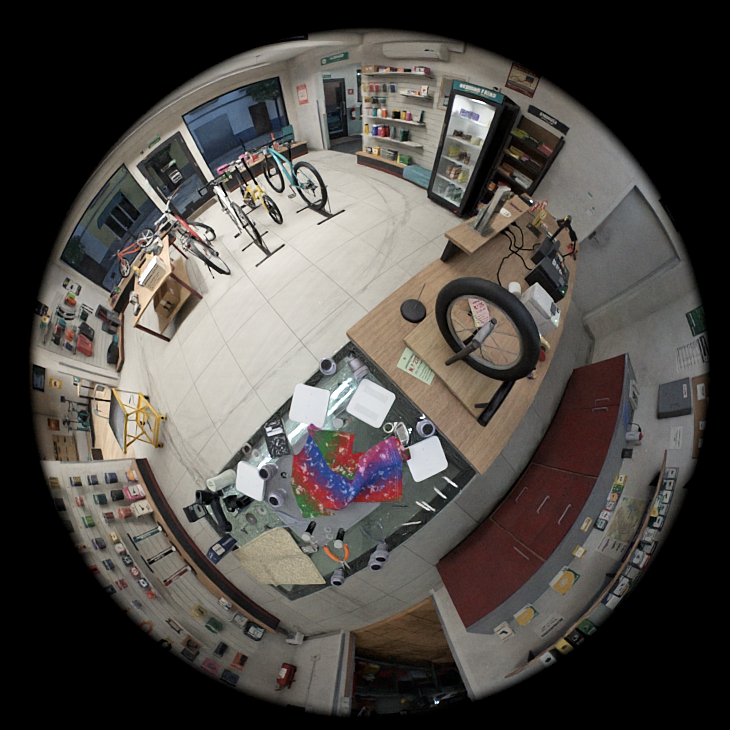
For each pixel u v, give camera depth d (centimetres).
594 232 77.6
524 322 27.2
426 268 66.3
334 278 169.1
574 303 174.0
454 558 103.9
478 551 93.8
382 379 59.2
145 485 100.3
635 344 71.1
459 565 93.3
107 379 116.6
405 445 52.9
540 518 74.4
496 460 137.9
